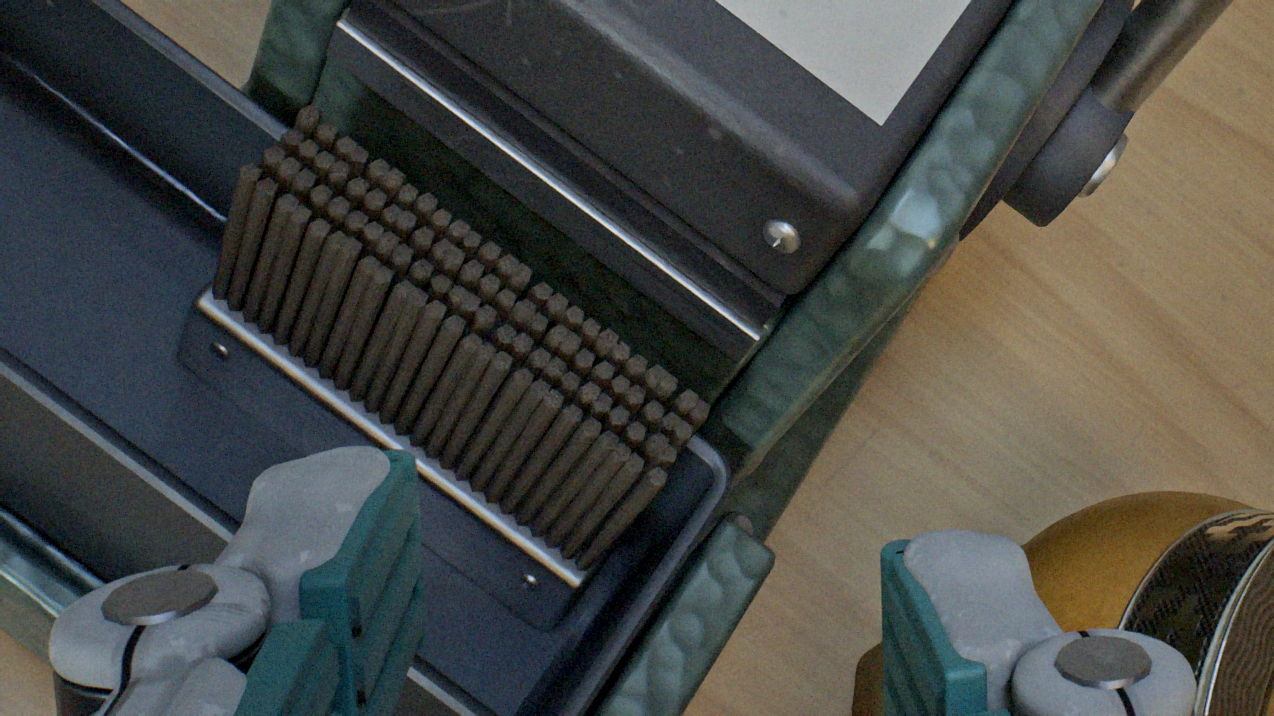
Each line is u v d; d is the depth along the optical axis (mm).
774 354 283
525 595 302
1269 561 270
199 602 134
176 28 373
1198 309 450
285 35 289
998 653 152
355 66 283
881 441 391
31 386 255
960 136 270
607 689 293
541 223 289
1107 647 151
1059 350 425
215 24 377
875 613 369
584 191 278
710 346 289
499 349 269
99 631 130
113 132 314
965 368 411
